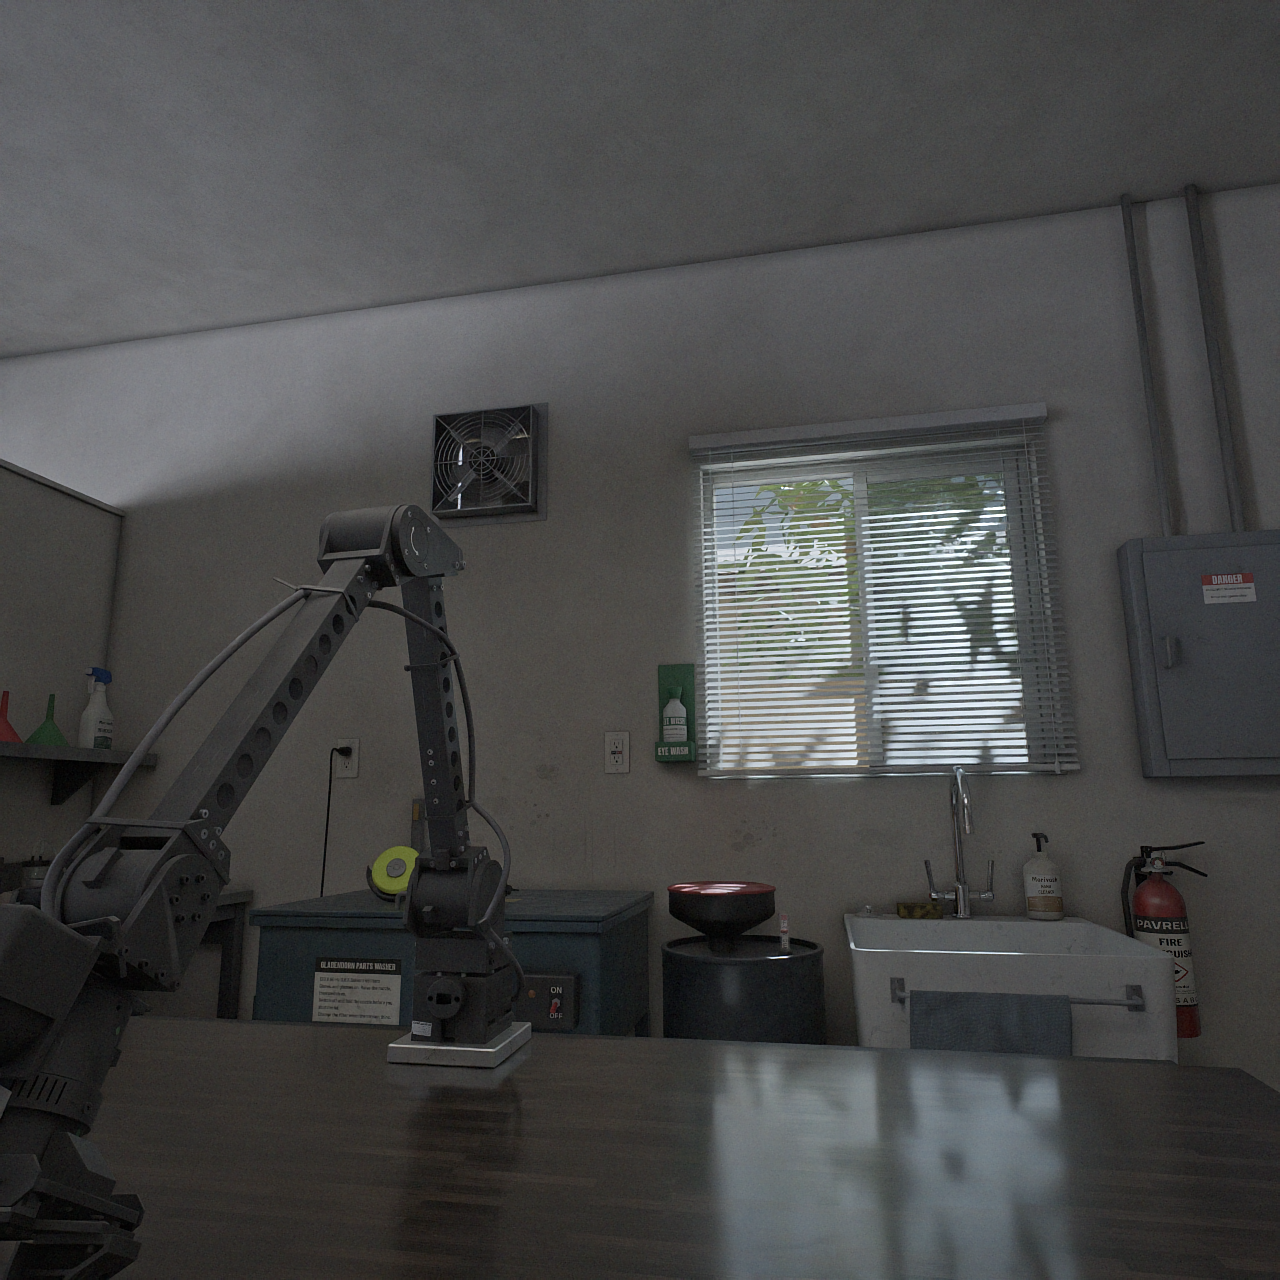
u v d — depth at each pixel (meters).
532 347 2.698
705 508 2.548
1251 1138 0.682
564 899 2.074
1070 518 2.270
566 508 2.575
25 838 2.501
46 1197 0.400
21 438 3.062
